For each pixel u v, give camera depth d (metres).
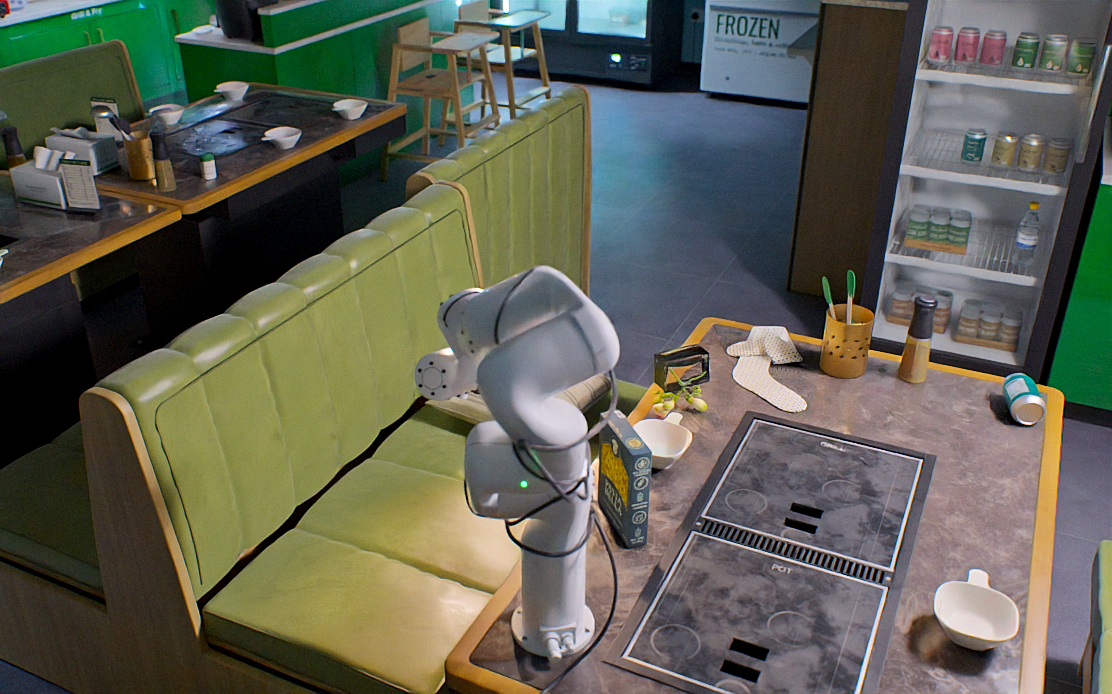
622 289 4.364
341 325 2.396
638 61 7.027
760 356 2.320
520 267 3.558
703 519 1.819
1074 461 3.259
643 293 4.330
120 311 4.182
